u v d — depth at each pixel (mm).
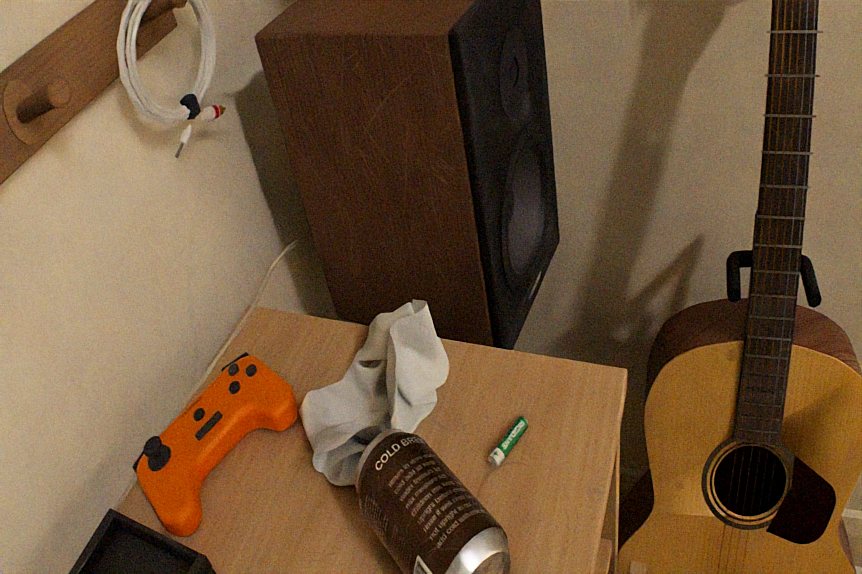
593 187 882
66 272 551
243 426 579
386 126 590
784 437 703
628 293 955
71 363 562
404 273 689
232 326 774
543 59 671
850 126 685
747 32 684
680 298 919
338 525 504
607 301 980
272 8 794
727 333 709
